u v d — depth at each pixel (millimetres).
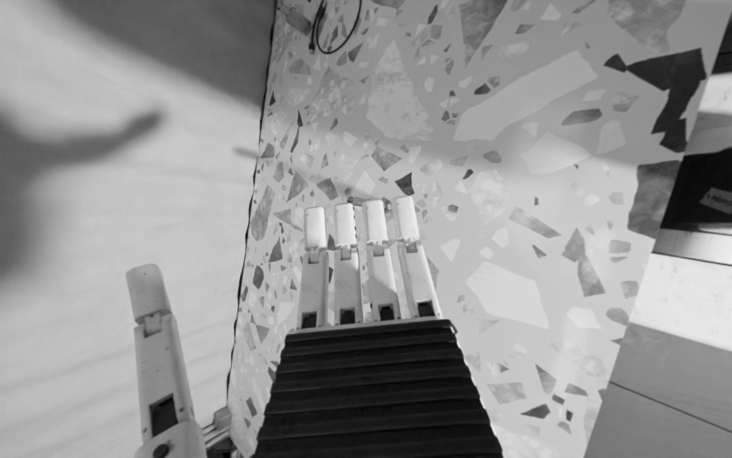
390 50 441
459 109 369
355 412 83
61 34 406
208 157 608
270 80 663
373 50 463
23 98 389
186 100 554
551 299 302
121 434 596
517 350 322
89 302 503
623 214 266
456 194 370
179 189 577
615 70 271
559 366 297
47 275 450
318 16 542
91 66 439
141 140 507
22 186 413
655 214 252
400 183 427
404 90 424
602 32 277
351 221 162
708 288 474
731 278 459
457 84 371
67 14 406
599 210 277
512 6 330
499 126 337
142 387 100
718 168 328
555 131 301
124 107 477
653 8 255
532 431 312
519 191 323
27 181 414
